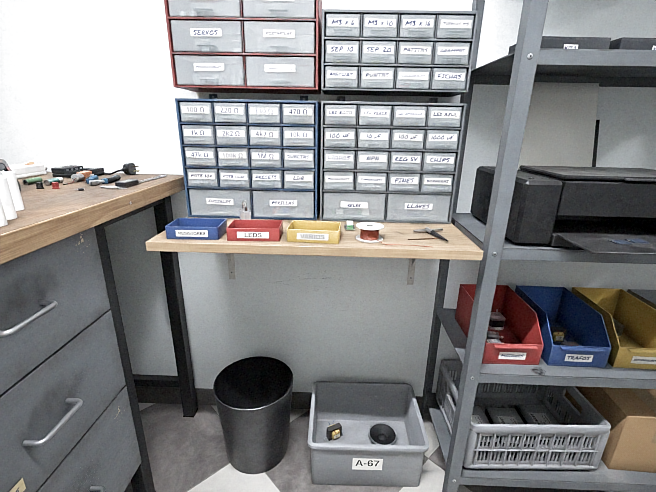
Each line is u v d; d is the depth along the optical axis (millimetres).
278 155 944
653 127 1032
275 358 1328
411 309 1245
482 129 1048
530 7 650
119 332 866
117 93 1046
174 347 1243
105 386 794
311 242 808
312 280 1221
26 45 1012
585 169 888
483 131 1049
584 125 998
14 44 1012
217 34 856
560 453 1032
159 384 1303
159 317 1286
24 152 1110
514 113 708
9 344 557
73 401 676
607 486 1018
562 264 1175
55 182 833
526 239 801
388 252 784
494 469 1050
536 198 771
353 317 1262
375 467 1069
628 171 862
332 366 1332
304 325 1279
